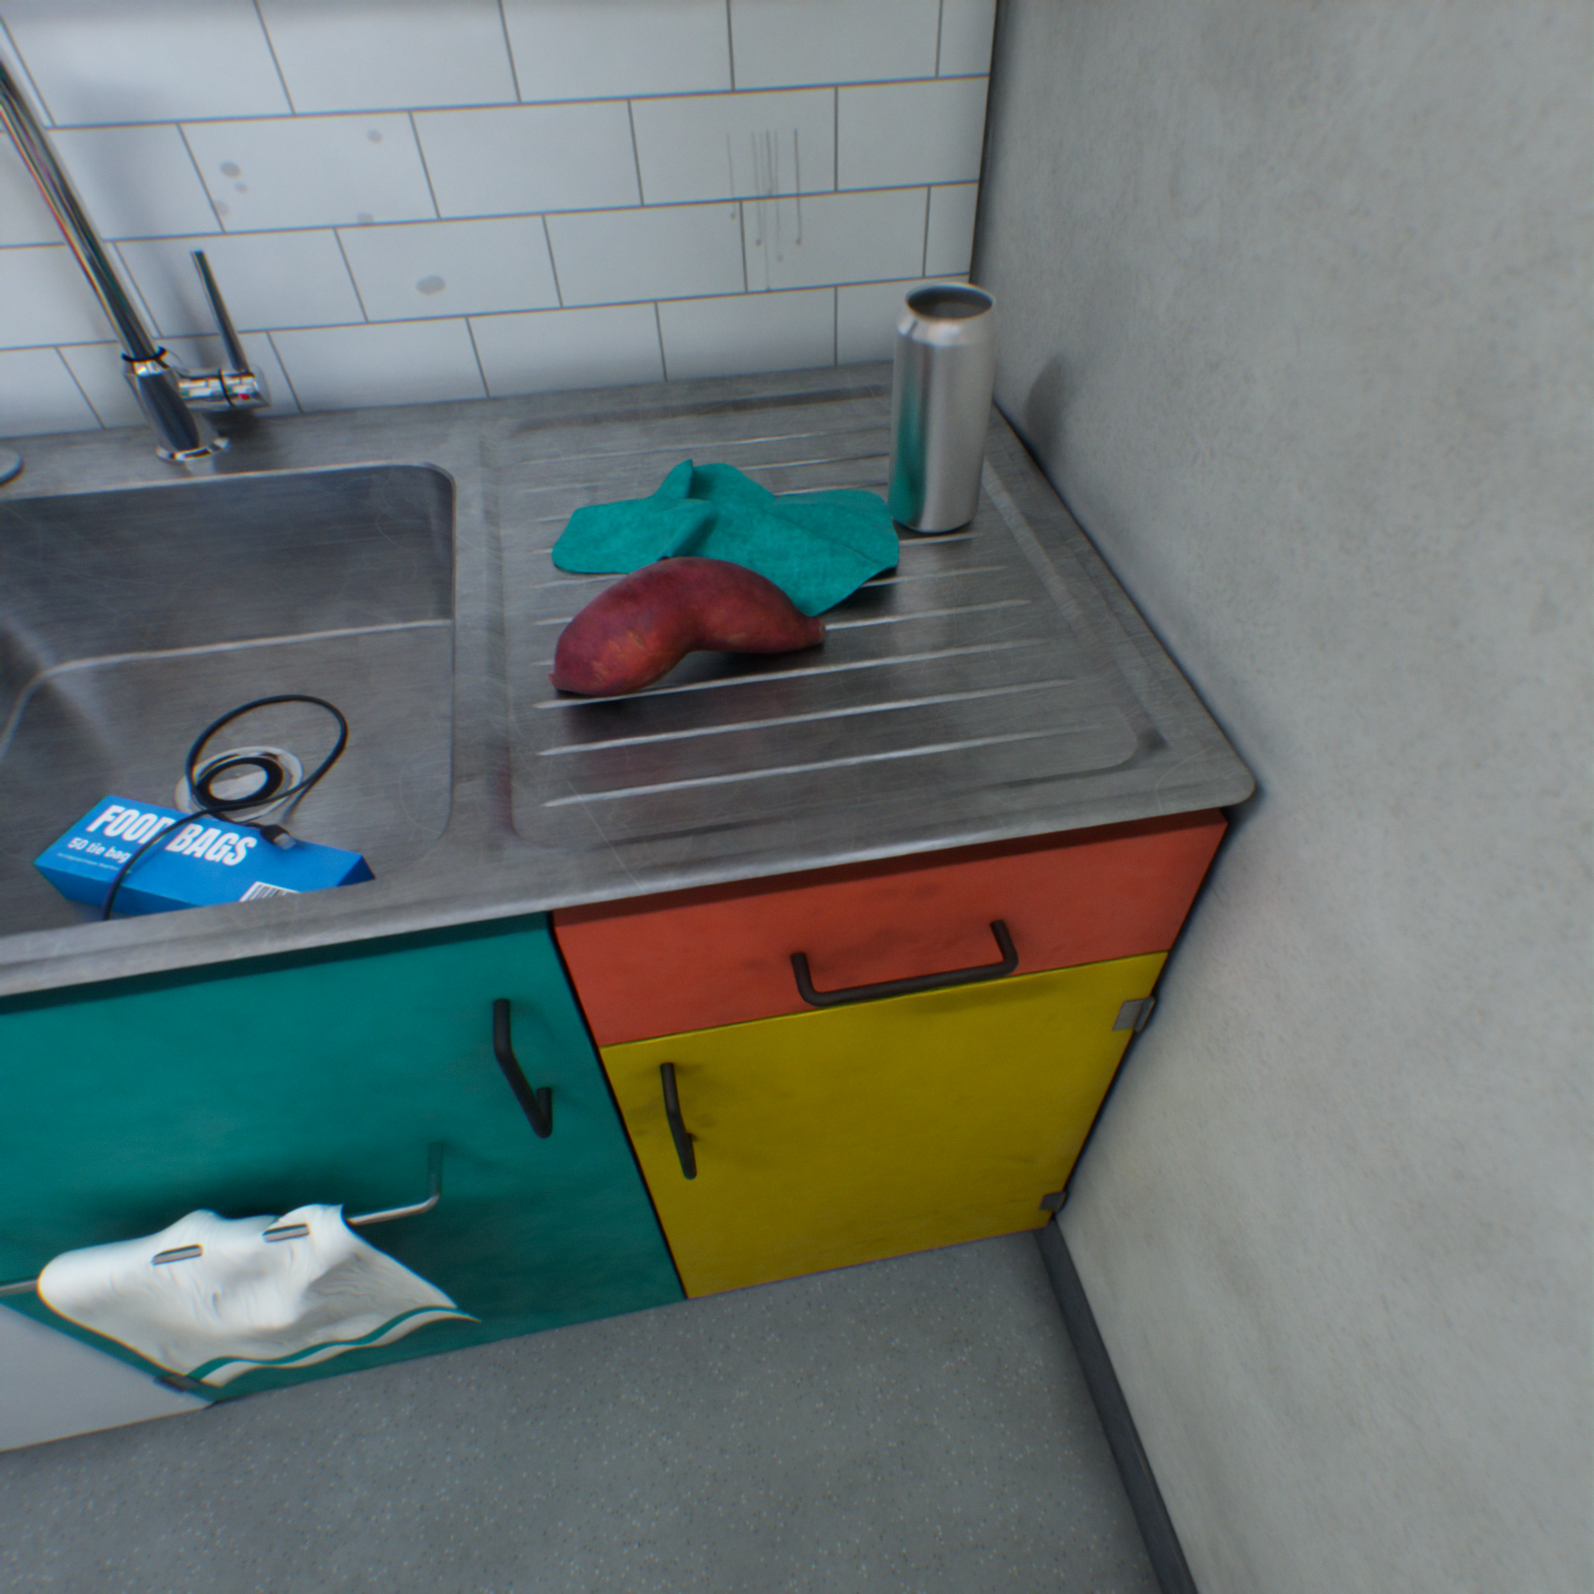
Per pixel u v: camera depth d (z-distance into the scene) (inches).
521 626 29.07
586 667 24.87
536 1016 26.80
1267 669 24.22
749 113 32.37
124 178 30.72
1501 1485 21.57
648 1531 44.20
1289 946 25.38
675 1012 27.98
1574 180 15.02
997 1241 51.87
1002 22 32.15
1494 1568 22.29
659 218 34.07
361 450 34.91
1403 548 19.39
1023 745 25.81
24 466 34.21
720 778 25.00
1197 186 23.79
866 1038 31.24
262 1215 32.29
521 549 31.54
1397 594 19.73
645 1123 32.70
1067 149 29.52
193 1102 26.72
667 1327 49.36
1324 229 20.05
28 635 36.05
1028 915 27.67
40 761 34.15
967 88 33.01
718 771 25.28
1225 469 24.51
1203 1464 36.82
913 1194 42.24
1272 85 20.83
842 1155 37.75
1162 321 26.13
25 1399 40.76
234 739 34.79
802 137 33.13
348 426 35.96
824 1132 35.90
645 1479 45.40
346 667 37.22
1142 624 28.47
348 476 34.53
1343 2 18.68
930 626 28.98
